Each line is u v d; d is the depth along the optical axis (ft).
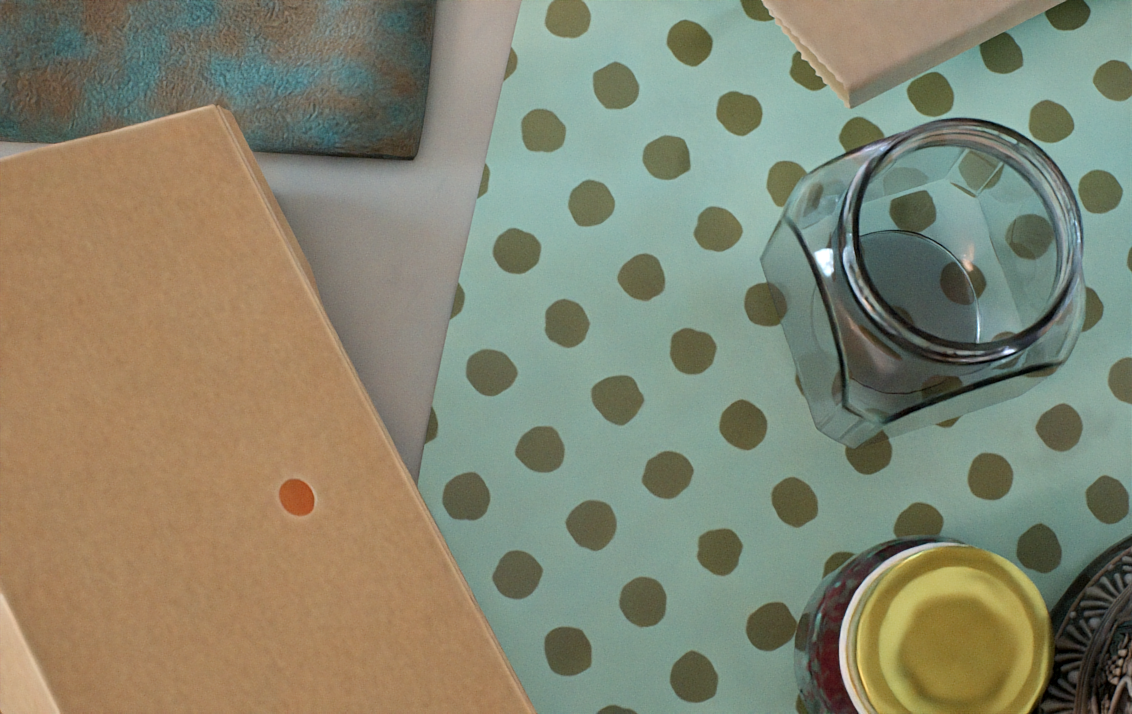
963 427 1.948
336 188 1.983
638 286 1.968
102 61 1.974
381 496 1.635
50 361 1.531
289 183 1.983
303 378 1.645
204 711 1.477
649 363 1.955
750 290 1.969
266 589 1.548
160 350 1.585
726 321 1.964
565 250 1.973
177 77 1.972
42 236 1.569
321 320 1.677
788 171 1.993
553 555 1.918
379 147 1.962
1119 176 2.000
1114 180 1.999
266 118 1.961
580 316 1.961
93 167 1.622
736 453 1.940
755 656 1.903
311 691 1.530
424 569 1.626
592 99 2.002
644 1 2.022
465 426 1.938
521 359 1.951
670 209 1.983
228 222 1.671
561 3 2.020
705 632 1.908
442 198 1.983
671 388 1.950
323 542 1.590
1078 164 2.001
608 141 1.994
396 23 1.973
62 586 1.460
